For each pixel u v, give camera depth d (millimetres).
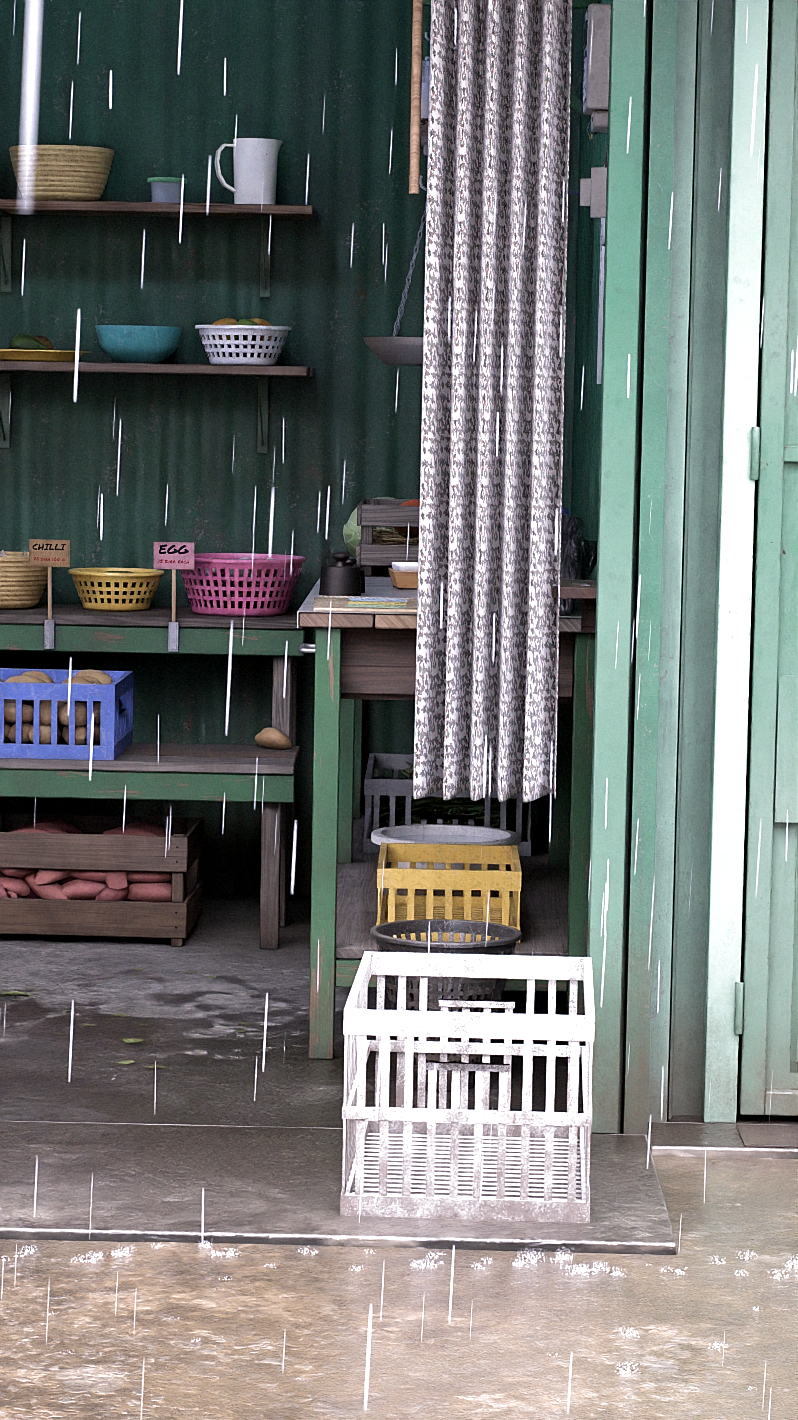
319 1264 4668
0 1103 5604
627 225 5328
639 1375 4172
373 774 7646
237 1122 5494
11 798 7954
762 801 5512
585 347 7299
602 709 5399
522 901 6614
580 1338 4332
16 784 7149
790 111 5409
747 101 5407
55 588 7900
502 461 5465
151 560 7892
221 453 7866
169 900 7218
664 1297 4538
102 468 7881
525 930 6255
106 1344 4256
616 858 5420
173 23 7785
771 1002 5562
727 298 5436
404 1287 4559
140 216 7789
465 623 5480
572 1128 4861
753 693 5496
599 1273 4658
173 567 7471
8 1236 4777
